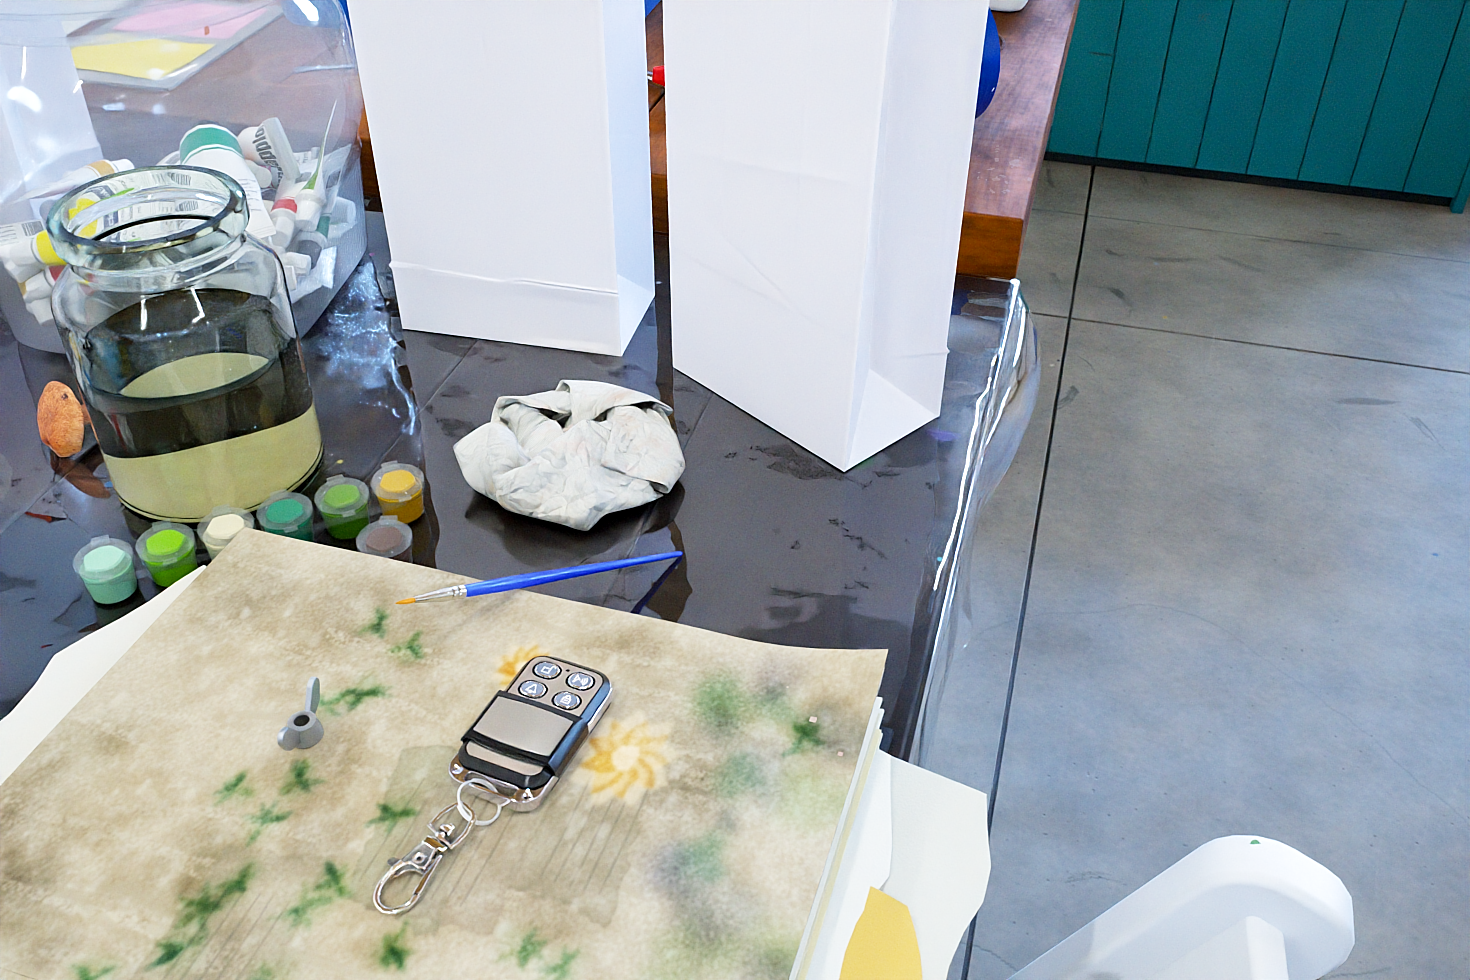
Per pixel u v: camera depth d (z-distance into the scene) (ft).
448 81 2.308
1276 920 1.599
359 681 1.718
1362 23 8.078
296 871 1.494
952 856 1.654
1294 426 6.729
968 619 5.624
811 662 1.738
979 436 2.418
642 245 2.672
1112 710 5.224
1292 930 1.601
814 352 2.219
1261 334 7.419
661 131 3.175
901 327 2.283
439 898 1.464
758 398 2.381
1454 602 5.714
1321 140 8.544
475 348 2.602
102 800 1.568
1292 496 6.283
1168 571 5.865
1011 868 4.646
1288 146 8.621
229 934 1.429
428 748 1.634
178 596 1.845
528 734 1.593
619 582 2.072
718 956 1.410
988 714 5.206
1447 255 8.142
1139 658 5.447
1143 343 7.342
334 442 2.358
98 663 1.768
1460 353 7.270
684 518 2.195
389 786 1.587
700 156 2.218
